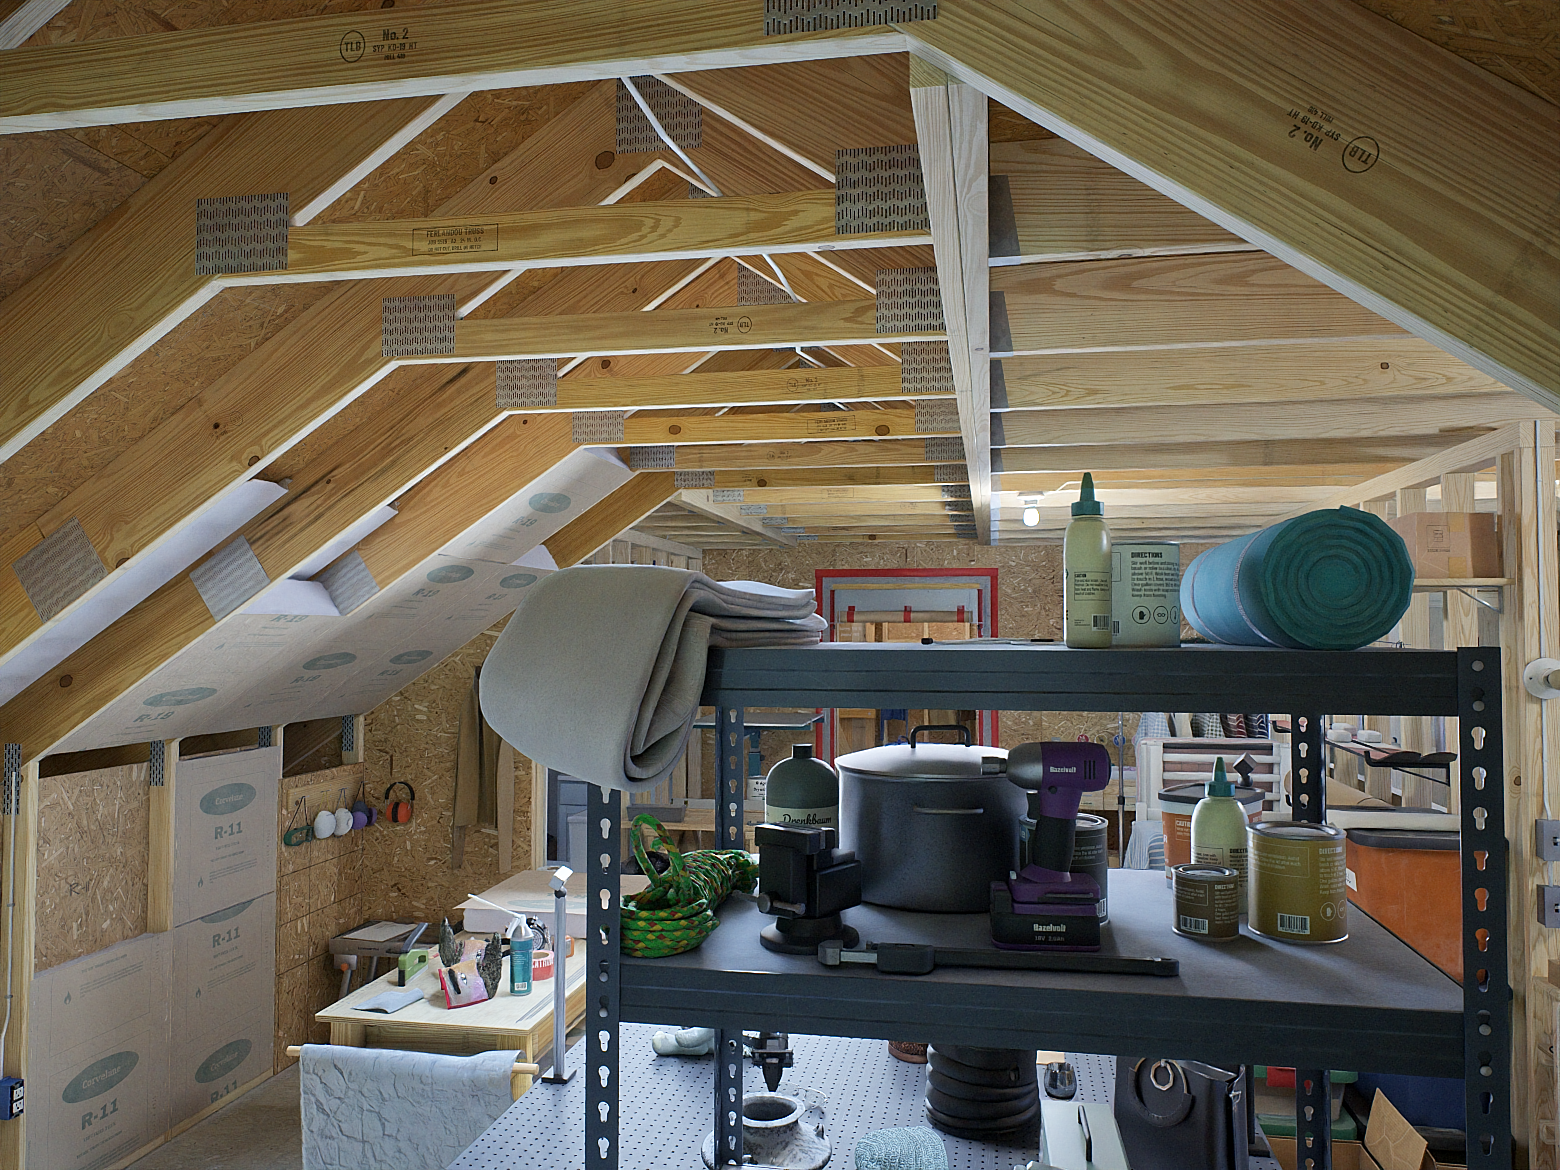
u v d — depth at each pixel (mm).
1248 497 5135
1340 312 2225
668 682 1147
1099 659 1124
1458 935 3187
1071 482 4679
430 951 3621
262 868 4544
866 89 1792
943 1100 2206
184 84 1319
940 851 1418
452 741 5190
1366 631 1126
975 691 1146
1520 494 3105
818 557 7997
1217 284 2269
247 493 3128
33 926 3452
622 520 5037
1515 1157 3155
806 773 1454
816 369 3035
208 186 2003
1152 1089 2014
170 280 2011
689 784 8071
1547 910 3008
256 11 1847
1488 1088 1045
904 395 2989
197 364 2580
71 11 1663
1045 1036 1122
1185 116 1111
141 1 1713
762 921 1382
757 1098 2067
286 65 1295
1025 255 1740
